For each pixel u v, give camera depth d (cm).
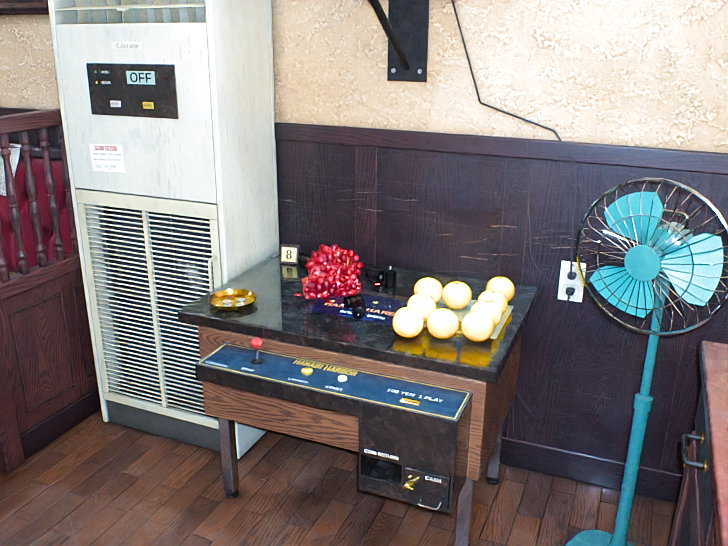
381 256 218.8
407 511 202.0
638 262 138.6
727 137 171.3
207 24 180.9
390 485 160.2
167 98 192.4
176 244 207.8
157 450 230.1
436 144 199.3
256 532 192.8
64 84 205.6
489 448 175.5
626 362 198.6
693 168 174.8
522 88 187.1
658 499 207.0
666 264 139.3
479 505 204.7
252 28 198.4
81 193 216.3
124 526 194.2
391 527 195.4
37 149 251.2
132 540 188.8
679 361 192.3
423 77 195.9
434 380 163.2
